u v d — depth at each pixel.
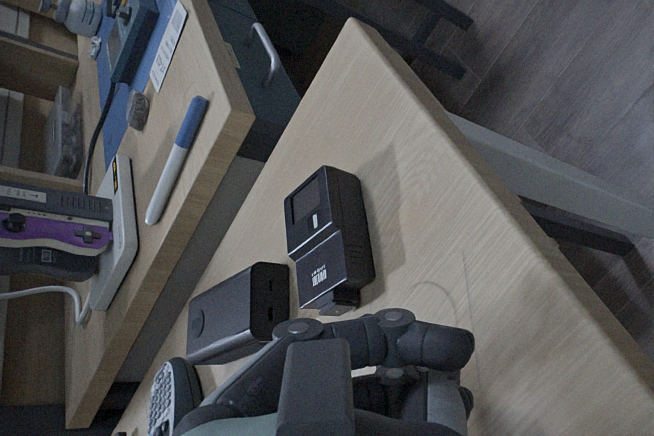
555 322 0.247
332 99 0.425
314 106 0.442
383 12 1.751
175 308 0.618
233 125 0.473
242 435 0.127
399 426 0.138
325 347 0.126
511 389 0.257
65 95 1.046
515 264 0.270
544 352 0.248
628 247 0.996
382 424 0.134
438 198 0.318
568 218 0.883
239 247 0.489
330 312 0.343
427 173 0.329
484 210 0.291
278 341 0.181
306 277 0.357
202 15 0.591
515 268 0.269
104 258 0.588
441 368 0.190
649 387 0.216
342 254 0.333
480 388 0.270
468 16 1.433
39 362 0.682
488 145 0.497
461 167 0.310
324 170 0.356
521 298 0.263
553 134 1.183
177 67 0.589
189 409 0.461
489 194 0.292
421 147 0.338
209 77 0.513
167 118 0.579
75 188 0.784
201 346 0.429
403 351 0.194
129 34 0.681
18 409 0.618
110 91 0.763
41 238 0.529
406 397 0.193
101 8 0.963
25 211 0.538
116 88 0.770
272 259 0.442
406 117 0.354
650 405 0.211
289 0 1.921
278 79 0.657
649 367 0.231
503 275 0.274
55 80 1.022
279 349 0.175
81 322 0.642
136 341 0.624
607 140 1.087
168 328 0.633
